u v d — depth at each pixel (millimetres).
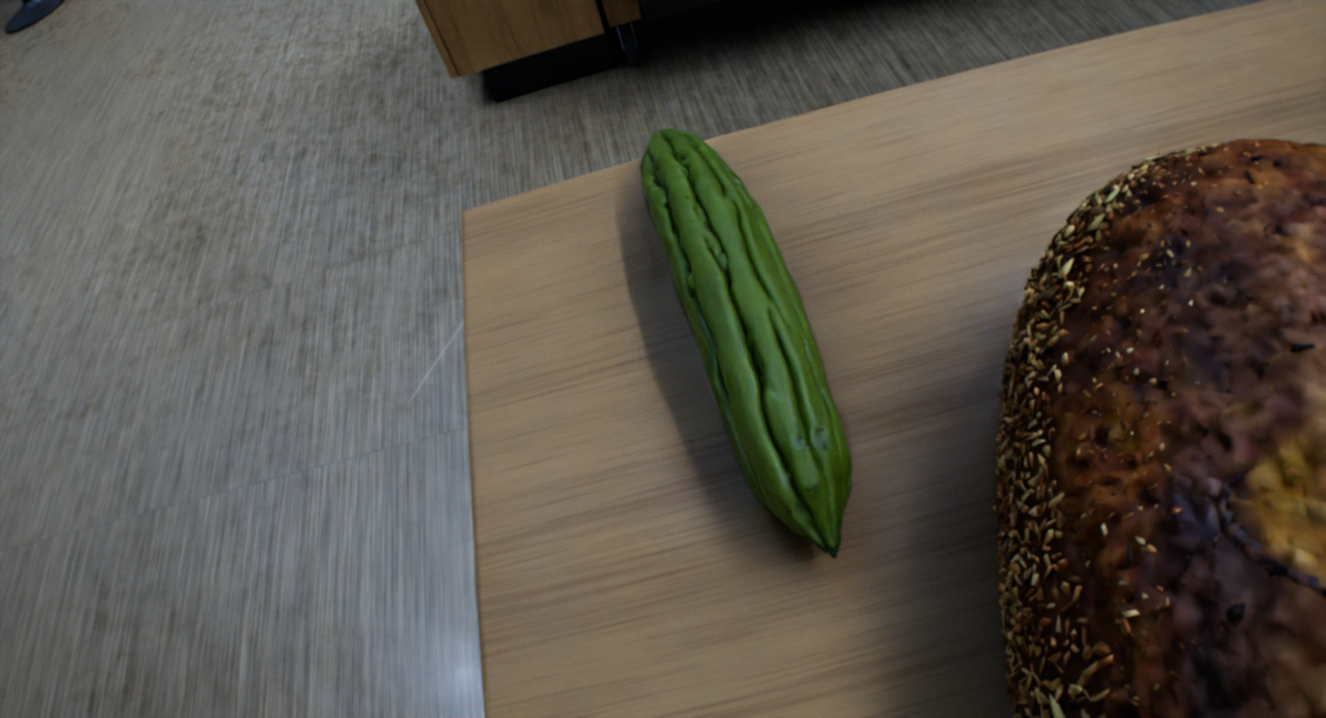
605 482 254
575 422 270
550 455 264
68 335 1612
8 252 1895
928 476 231
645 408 267
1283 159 171
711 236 255
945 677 197
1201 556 127
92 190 1968
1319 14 314
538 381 284
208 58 2275
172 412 1395
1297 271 143
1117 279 170
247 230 1677
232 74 2163
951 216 289
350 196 1662
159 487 1294
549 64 1696
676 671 214
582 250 319
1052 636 148
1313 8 318
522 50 1657
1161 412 145
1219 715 115
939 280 273
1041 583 155
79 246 1817
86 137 2173
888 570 218
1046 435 168
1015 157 300
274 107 1980
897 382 252
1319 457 123
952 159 306
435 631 1039
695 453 253
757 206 273
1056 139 301
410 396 1293
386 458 1228
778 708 202
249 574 1152
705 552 233
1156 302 158
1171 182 180
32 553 1268
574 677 218
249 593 1132
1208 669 119
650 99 1633
